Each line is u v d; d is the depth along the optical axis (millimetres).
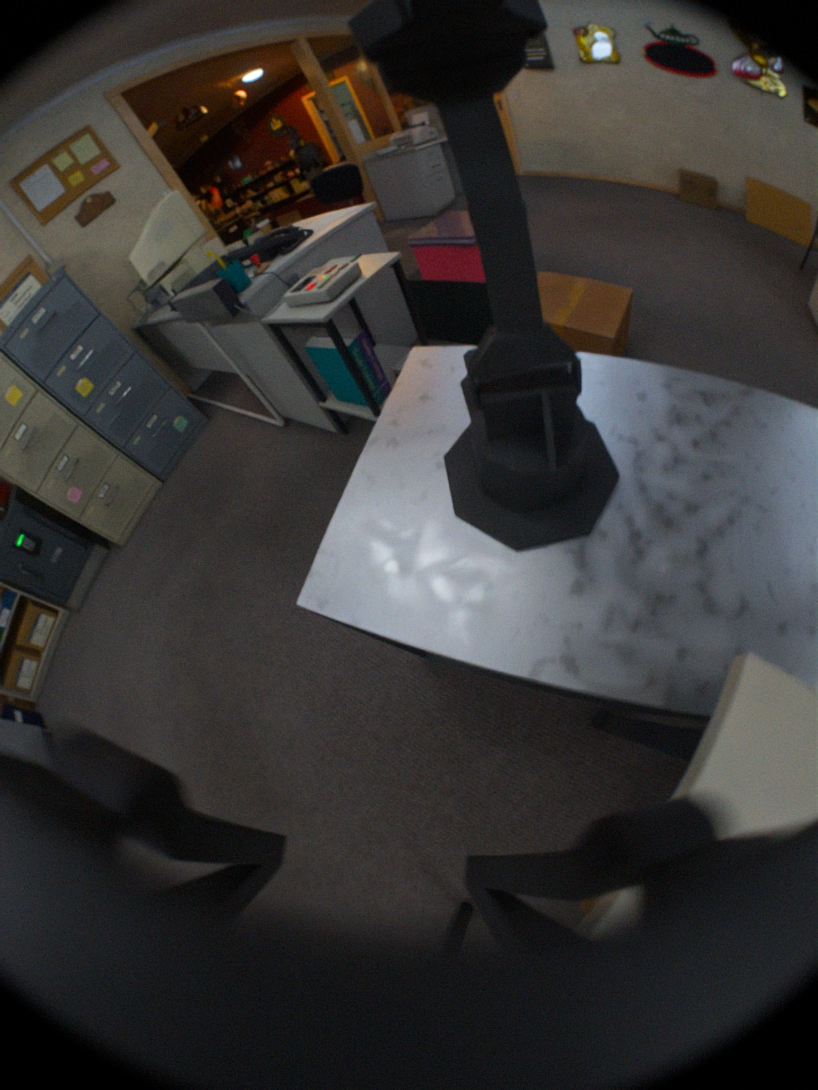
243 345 1182
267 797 914
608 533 350
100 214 1057
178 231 1127
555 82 1448
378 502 460
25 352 877
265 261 989
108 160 827
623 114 1450
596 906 146
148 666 1294
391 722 930
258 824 875
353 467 1376
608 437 397
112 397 1381
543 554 365
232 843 52
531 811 711
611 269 1512
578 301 1036
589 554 348
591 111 1616
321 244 987
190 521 1585
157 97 993
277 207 4984
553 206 2140
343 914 673
